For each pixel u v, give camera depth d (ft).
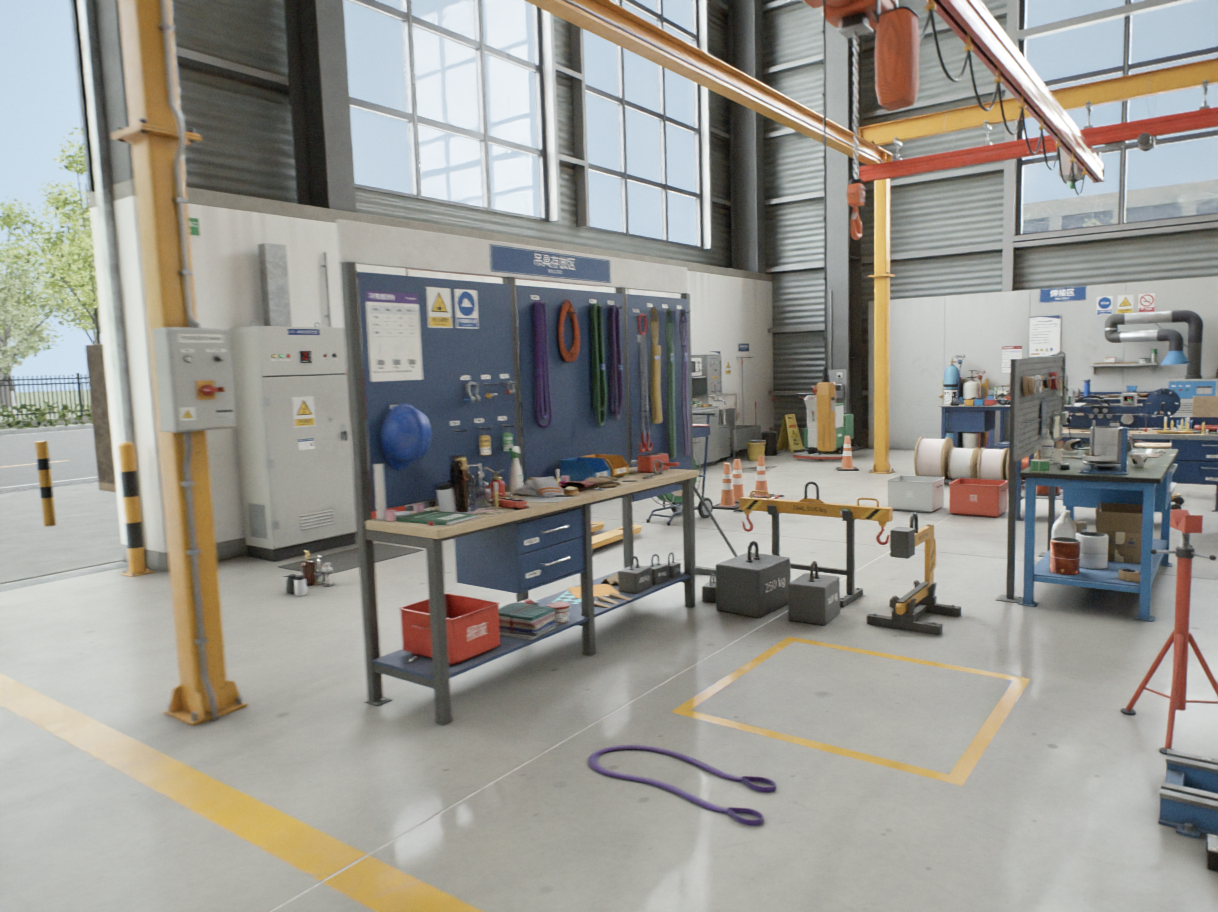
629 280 17.733
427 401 13.342
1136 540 17.209
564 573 13.946
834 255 44.458
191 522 12.110
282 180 26.725
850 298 46.056
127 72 11.657
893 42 10.958
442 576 11.755
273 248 23.422
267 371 22.303
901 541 15.044
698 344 43.033
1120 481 15.404
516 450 14.522
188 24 24.155
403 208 30.560
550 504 13.371
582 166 37.848
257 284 23.718
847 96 43.195
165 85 11.682
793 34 47.188
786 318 49.187
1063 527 17.730
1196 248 37.405
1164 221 37.509
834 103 43.624
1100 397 35.664
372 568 12.636
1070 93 29.668
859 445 46.664
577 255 16.326
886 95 11.122
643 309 18.035
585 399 16.557
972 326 42.571
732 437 43.043
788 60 47.453
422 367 13.235
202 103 24.594
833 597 16.116
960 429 35.782
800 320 48.636
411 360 13.052
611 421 17.269
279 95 26.443
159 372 11.606
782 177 48.434
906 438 45.096
